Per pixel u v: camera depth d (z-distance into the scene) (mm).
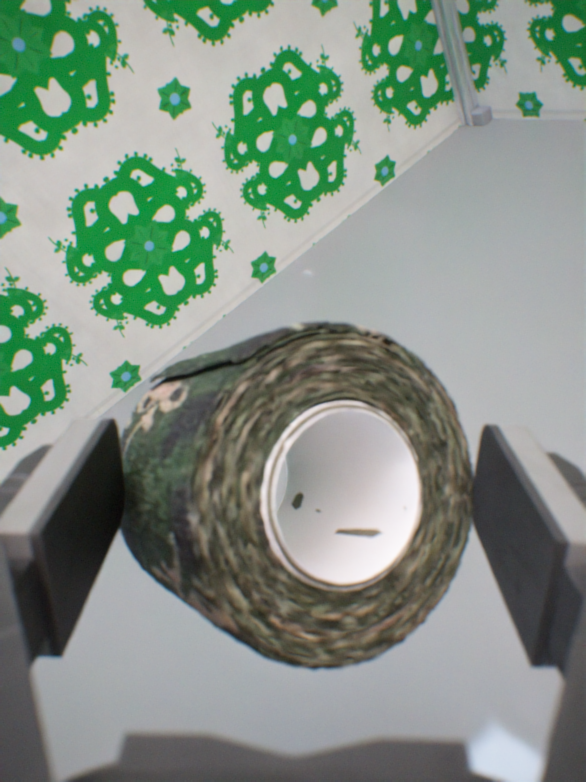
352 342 109
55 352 667
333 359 108
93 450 106
